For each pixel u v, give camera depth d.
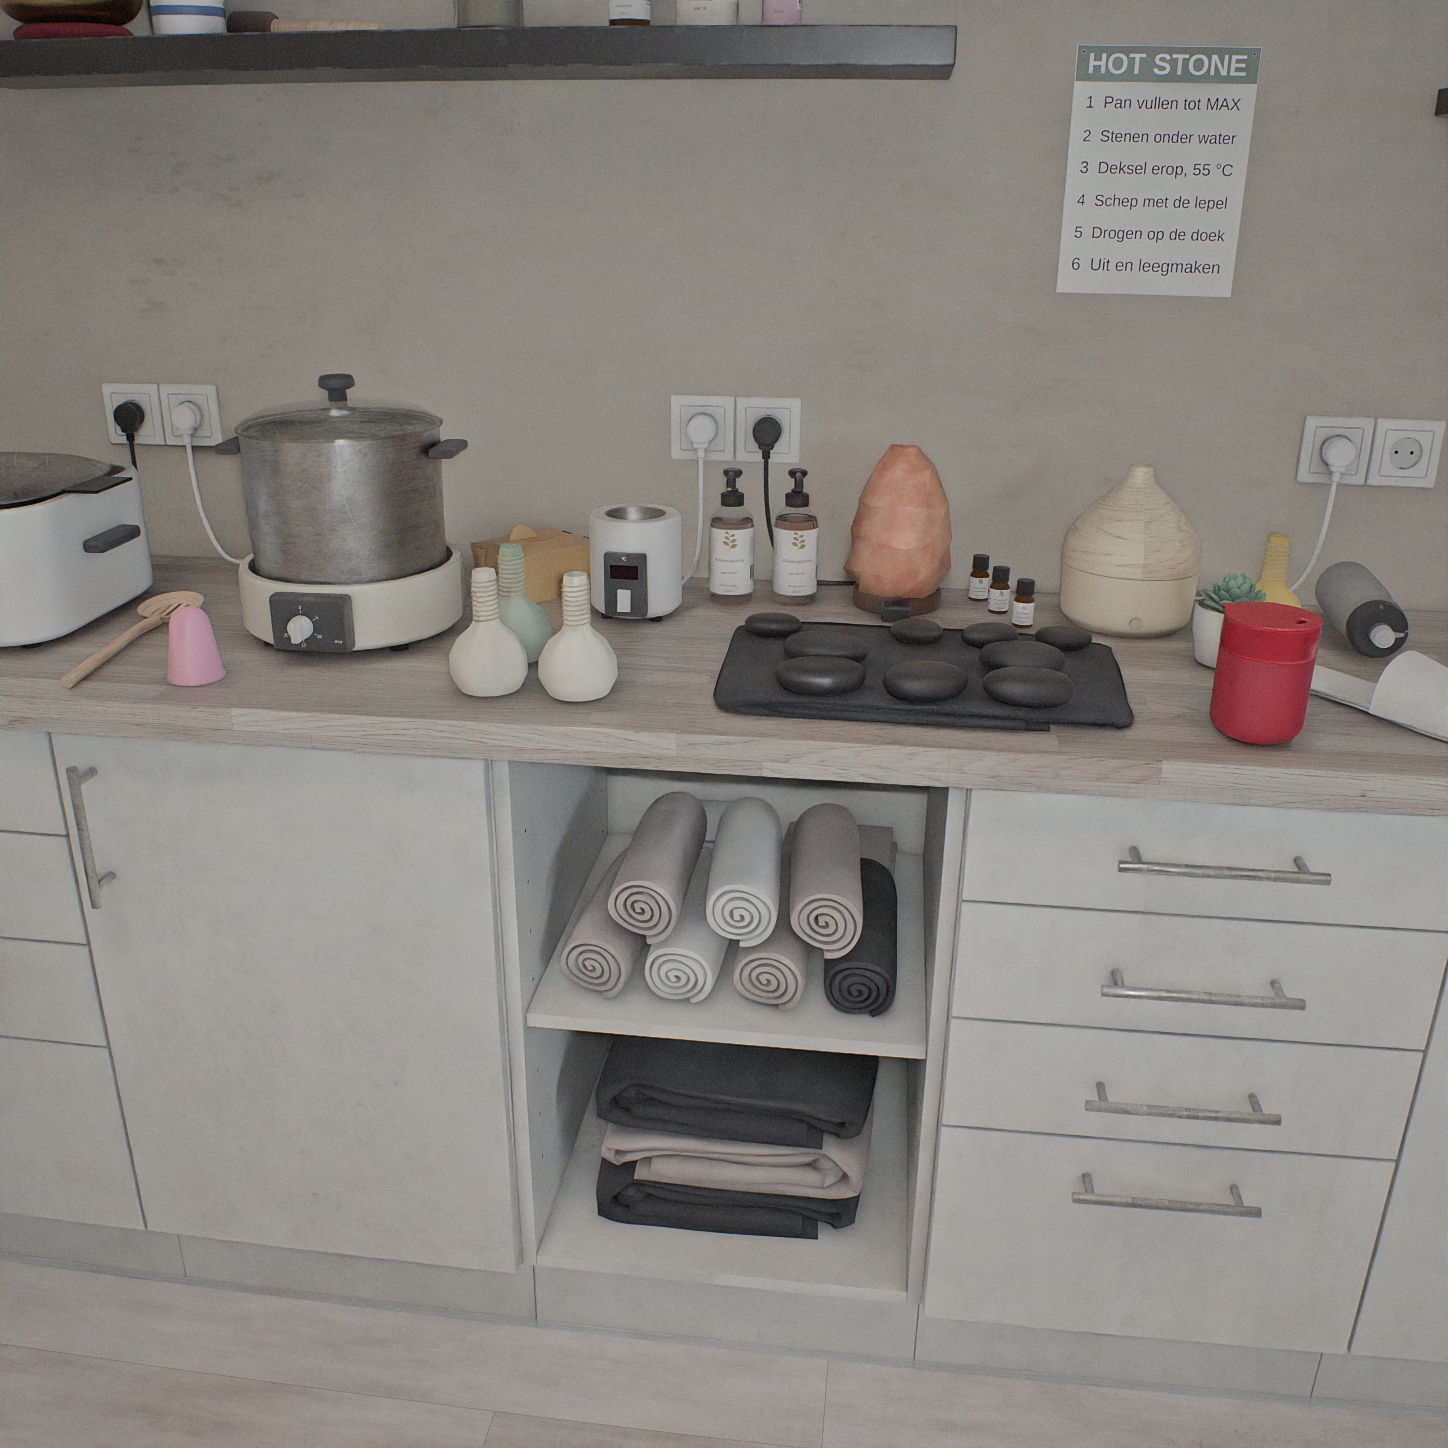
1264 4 1.514
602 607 1.647
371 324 1.784
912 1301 1.617
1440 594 1.731
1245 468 1.706
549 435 1.809
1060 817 1.341
